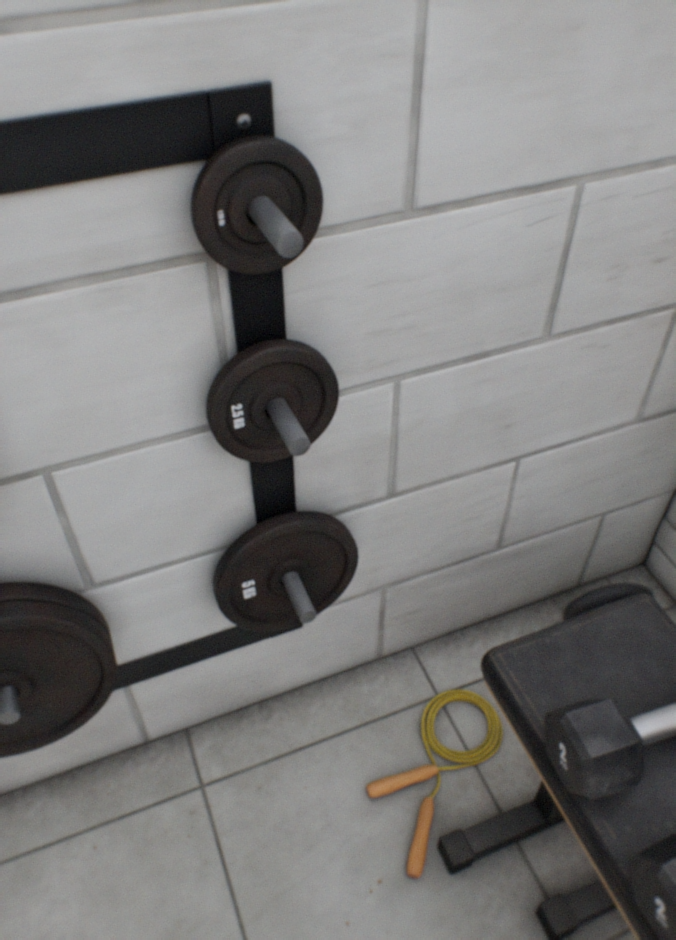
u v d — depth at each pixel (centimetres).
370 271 88.7
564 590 159.7
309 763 135.6
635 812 86.0
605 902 116.2
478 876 122.6
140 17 63.7
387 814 129.4
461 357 103.5
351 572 117.9
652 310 112.1
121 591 109.0
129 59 65.2
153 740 139.2
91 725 128.1
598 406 122.1
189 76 67.8
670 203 99.1
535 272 98.4
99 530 99.6
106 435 90.1
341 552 115.1
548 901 116.0
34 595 97.1
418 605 141.8
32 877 123.0
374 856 124.8
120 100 67.0
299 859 124.6
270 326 87.9
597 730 83.1
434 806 130.3
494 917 118.6
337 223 83.1
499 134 83.2
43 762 130.0
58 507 94.9
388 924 118.0
